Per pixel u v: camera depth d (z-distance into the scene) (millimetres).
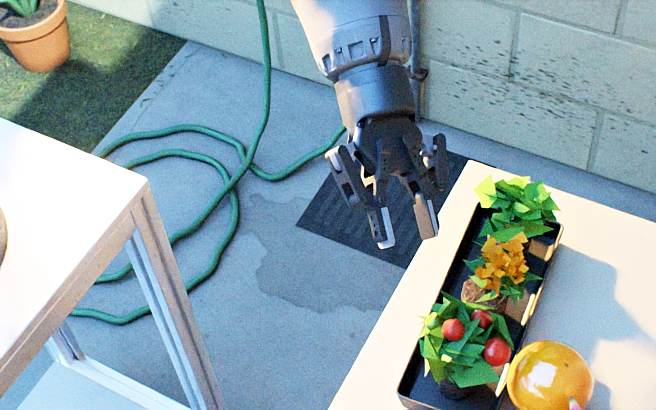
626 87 1900
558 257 1045
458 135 2233
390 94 923
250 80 2402
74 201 1115
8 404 1886
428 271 1047
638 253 1040
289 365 1891
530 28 1911
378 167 923
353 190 911
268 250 2070
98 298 2026
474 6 1941
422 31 2066
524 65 1992
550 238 1055
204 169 2229
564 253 1048
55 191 1127
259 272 2036
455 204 1102
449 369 866
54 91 2434
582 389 875
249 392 1861
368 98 922
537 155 2178
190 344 1386
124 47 2517
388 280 1997
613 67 1879
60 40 2436
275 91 2371
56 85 2447
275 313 1969
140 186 1122
